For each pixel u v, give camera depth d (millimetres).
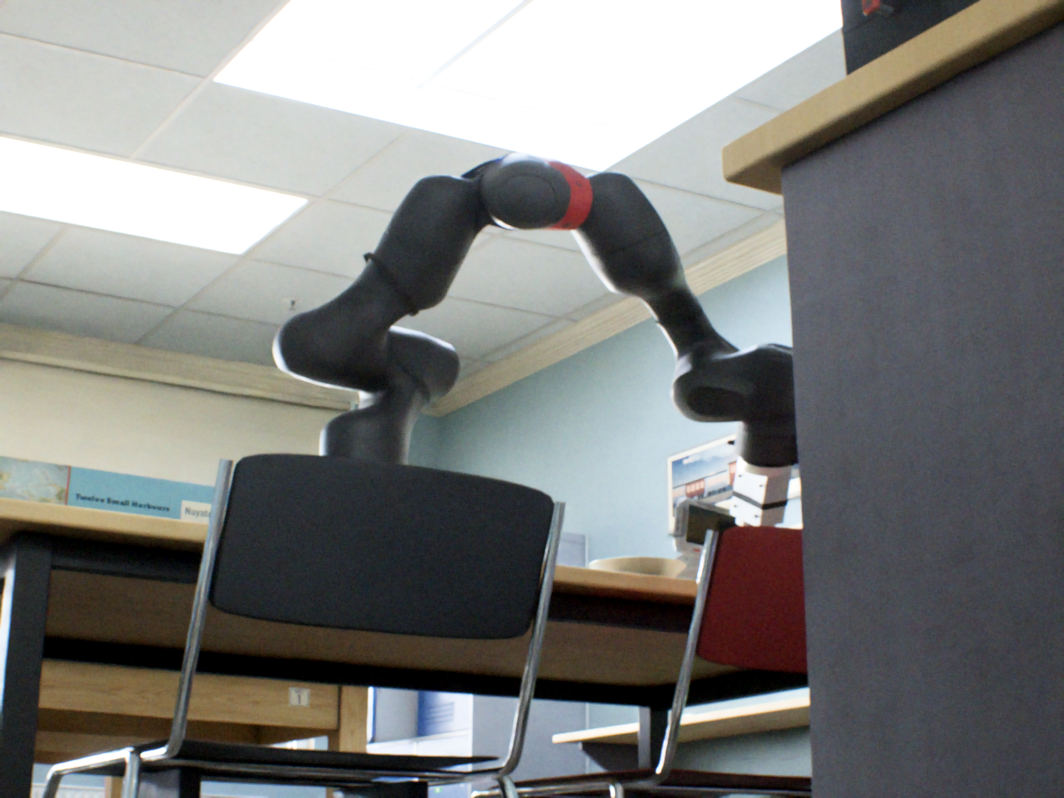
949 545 1018
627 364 6310
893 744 1021
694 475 5780
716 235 5690
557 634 2533
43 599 1859
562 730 5949
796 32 4483
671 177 5243
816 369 1162
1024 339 1001
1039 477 968
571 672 2934
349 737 4036
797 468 5322
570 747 5942
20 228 5648
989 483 1001
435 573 1822
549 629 2488
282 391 7157
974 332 1038
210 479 6755
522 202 2129
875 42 1180
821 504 1128
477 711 5813
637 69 4907
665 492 5931
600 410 6402
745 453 2312
